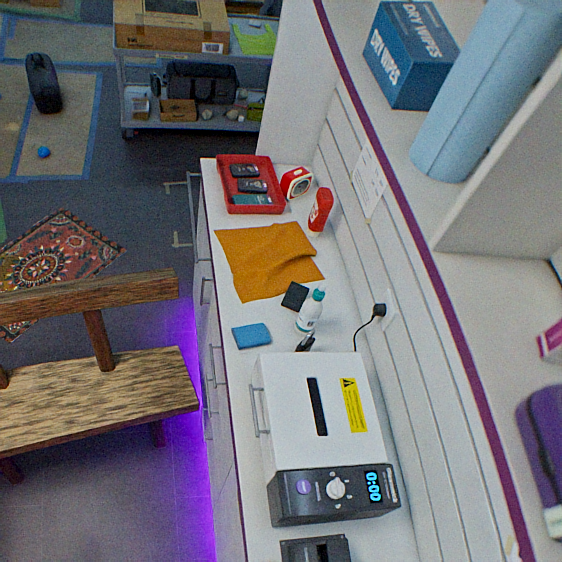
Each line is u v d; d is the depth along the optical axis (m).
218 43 2.296
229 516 1.302
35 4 3.439
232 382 1.146
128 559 1.816
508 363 0.512
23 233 2.431
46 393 1.582
